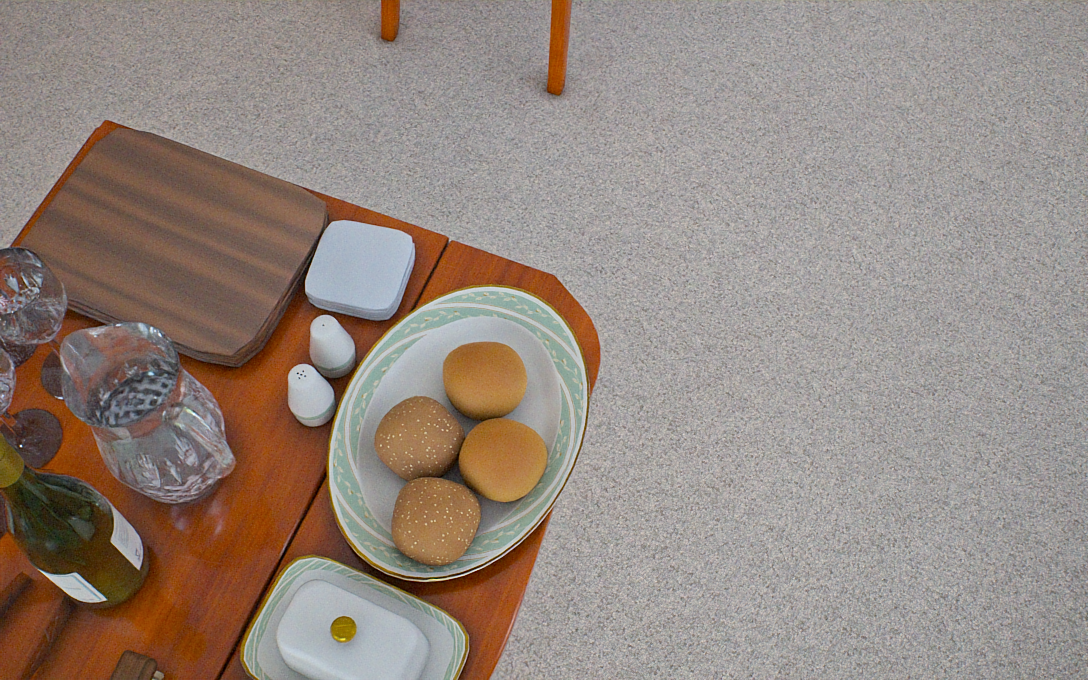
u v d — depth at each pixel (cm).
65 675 105.8
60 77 236.6
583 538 188.2
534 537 111.6
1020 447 194.3
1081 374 200.6
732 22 240.4
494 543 109.1
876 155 223.6
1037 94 230.2
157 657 106.5
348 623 99.3
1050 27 238.6
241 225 125.6
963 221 216.1
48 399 119.3
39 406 118.9
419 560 106.9
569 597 183.6
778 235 215.2
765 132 226.6
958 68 233.7
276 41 240.0
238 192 127.7
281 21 242.7
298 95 233.1
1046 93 230.3
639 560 186.3
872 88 231.5
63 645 107.1
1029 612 181.0
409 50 238.2
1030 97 229.9
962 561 185.2
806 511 189.7
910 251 213.1
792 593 183.3
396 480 113.9
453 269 126.0
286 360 121.0
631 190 220.6
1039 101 229.4
